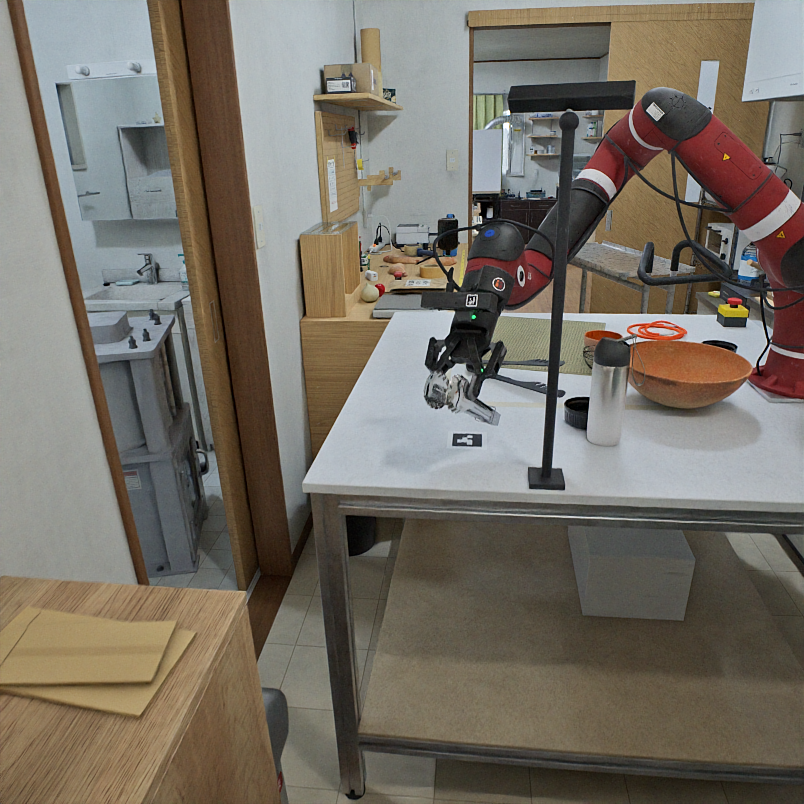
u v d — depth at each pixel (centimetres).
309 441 246.4
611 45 332.2
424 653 155.7
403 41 347.3
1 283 82.7
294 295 222.5
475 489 106.8
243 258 178.5
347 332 228.2
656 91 112.3
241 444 202.7
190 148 165.6
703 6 319.6
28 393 88.5
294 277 222.1
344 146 289.8
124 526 114.0
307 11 231.2
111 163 289.2
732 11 319.0
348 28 306.4
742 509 101.4
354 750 137.6
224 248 178.0
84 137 285.7
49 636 71.3
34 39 283.2
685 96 111.5
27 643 70.3
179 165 160.4
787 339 136.9
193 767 64.1
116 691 64.4
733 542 231.4
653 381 126.0
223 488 198.0
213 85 161.2
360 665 182.9
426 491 107.8
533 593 174.9
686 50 329.0
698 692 141.3
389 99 340.1
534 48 730.2
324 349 231.8
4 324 83.5
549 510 108.5
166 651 69.6
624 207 363.8
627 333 186.2
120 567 113.0
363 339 228.6
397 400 143.8
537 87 85.8
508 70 840.1
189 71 163.5
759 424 126.5
